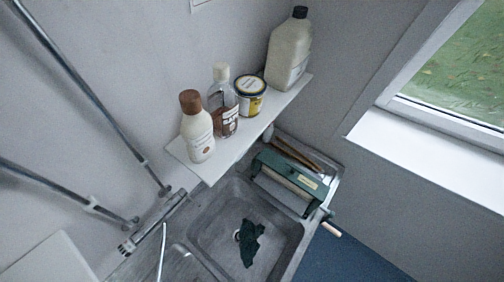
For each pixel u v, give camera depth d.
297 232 1.036
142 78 0.446
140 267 0.843
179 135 0.663
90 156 0.444
